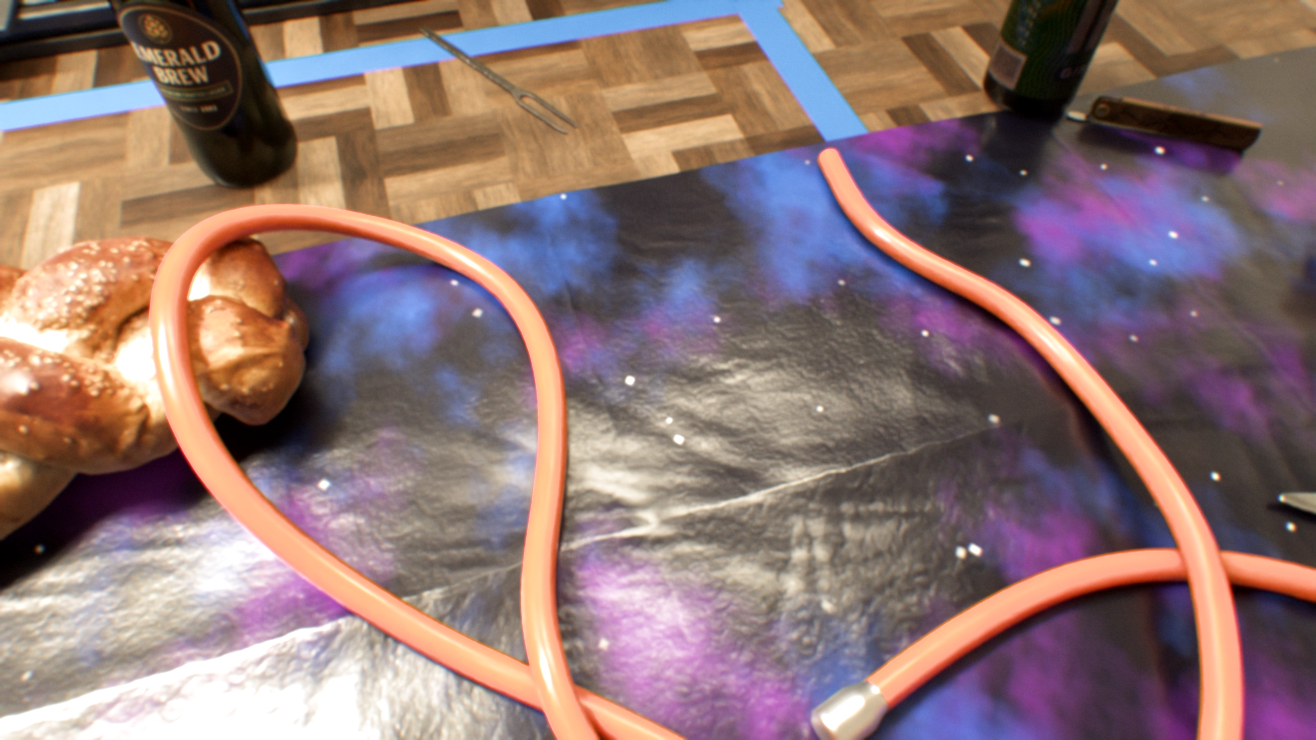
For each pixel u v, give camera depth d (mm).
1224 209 487
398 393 401
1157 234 473
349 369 409
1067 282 451
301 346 402
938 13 609
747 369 413
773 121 531
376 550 353
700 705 317
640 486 372
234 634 330
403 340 420
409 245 438
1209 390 407
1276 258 464
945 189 494
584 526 358
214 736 309
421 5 605
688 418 394
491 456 381
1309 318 434
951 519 366
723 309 436
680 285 445
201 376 340
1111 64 574
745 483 372
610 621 335
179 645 327
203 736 309
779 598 343
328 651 326
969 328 430
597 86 550
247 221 386
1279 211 487
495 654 316
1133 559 341
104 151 504
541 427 376
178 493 368
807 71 563
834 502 369
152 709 313
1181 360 418
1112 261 460
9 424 315
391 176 495
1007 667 328
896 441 387
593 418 393
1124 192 494
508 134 519
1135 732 314
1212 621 316
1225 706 301
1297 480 380
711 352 419
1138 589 348
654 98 543
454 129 522
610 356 415
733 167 503
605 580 345
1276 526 366
